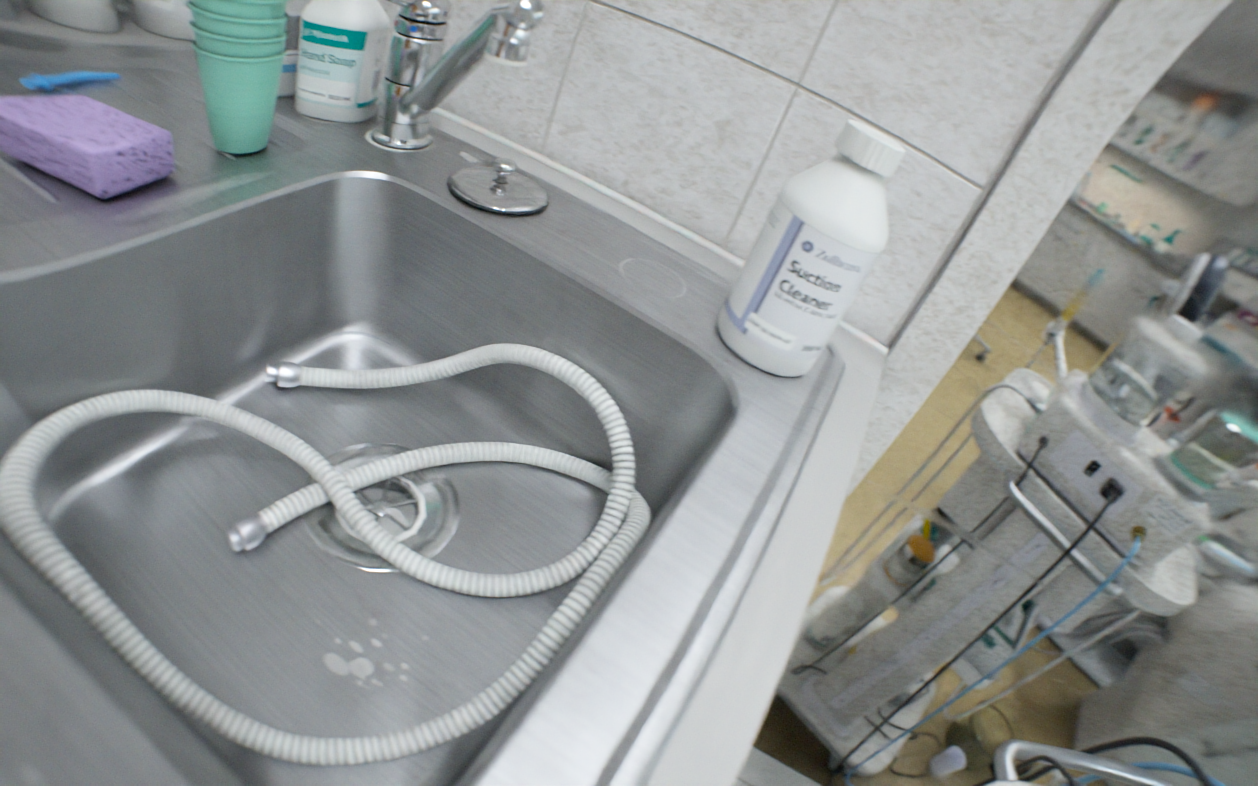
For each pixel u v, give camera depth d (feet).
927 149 1.337
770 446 1.159
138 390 1.142
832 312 1.233
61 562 0.776
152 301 1.101
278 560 1.185
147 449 1.218
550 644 1.093
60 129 1.024
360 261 1.609
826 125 1.429
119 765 0.466
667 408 1.425
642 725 0.687
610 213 1.703
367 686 1.068
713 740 0.705
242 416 1.280
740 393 1.255
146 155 1.122
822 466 1.174
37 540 0.772
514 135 1.862
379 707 1.046
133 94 1.466
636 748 0.662
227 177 1.258
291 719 0.963
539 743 0.638
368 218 1.539
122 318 1.050
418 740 0.979
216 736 0.874
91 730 0.476
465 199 1.473
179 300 1.166
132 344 1.099
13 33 1.462
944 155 1.323
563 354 1.497
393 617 1.194
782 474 1.102
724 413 1.263
